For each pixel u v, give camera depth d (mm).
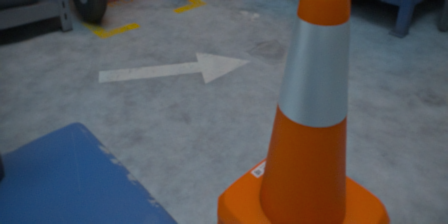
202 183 992
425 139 1155
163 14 1824
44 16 1569
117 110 1229
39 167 271
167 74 1406
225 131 1159
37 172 268
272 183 724
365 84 1382
